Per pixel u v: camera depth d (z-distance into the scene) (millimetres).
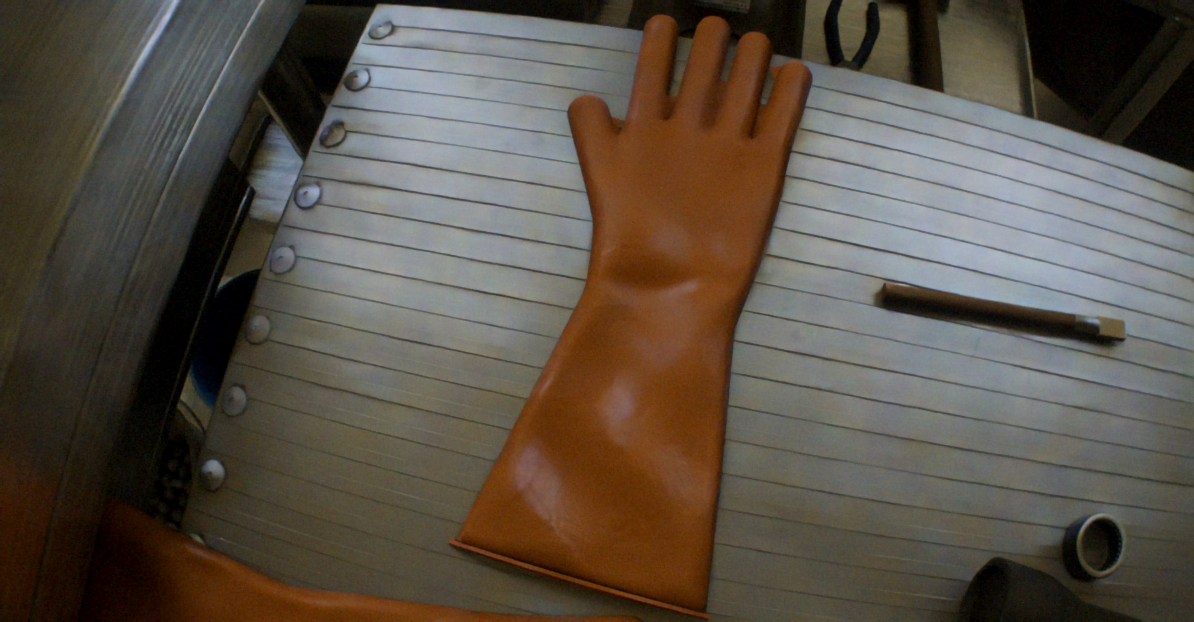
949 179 413
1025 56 764
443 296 401
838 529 352
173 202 361
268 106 507
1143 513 342
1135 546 336
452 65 452
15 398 265
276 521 364
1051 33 936
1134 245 395
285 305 403
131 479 455
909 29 795
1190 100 800
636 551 344
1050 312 373
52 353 287
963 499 353
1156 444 353
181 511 917
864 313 388
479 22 464
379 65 455
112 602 343
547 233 410
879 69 776
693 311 379
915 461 360
